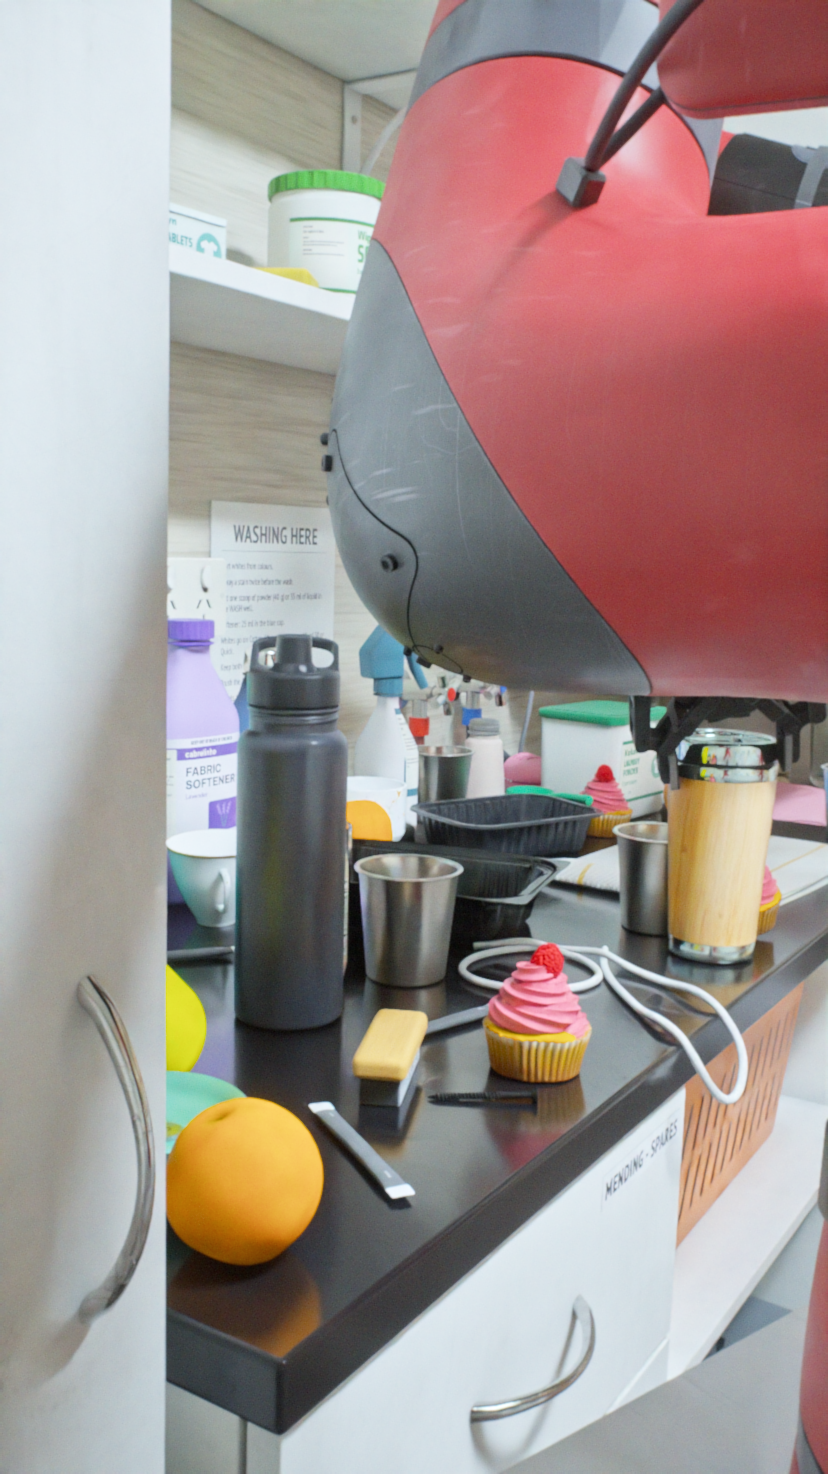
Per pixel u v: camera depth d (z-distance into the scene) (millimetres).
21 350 408
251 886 853
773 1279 1668
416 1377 615
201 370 1296
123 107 433
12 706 419
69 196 418
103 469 442
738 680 361
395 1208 637
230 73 1288
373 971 965
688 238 348
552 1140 716
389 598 381
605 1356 817
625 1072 813
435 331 360
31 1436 459
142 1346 503
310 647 846
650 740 980
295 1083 781
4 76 393
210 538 1329
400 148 424
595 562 341
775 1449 435
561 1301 750
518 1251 695
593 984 968
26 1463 458
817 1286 304
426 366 358
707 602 337
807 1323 312
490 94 398
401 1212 633
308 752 836
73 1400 474
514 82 397
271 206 1213
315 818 844
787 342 315
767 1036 1398
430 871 1004
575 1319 770
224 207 1300
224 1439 540
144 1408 508
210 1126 578
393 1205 640
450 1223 625
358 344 388
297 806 839
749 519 321
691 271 335
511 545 348
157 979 489
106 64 425
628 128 360
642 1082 809
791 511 316
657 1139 854
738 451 318
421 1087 781
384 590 381
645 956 1049
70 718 440
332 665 871
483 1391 677
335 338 1207
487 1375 679
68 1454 475
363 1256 593
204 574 1273
